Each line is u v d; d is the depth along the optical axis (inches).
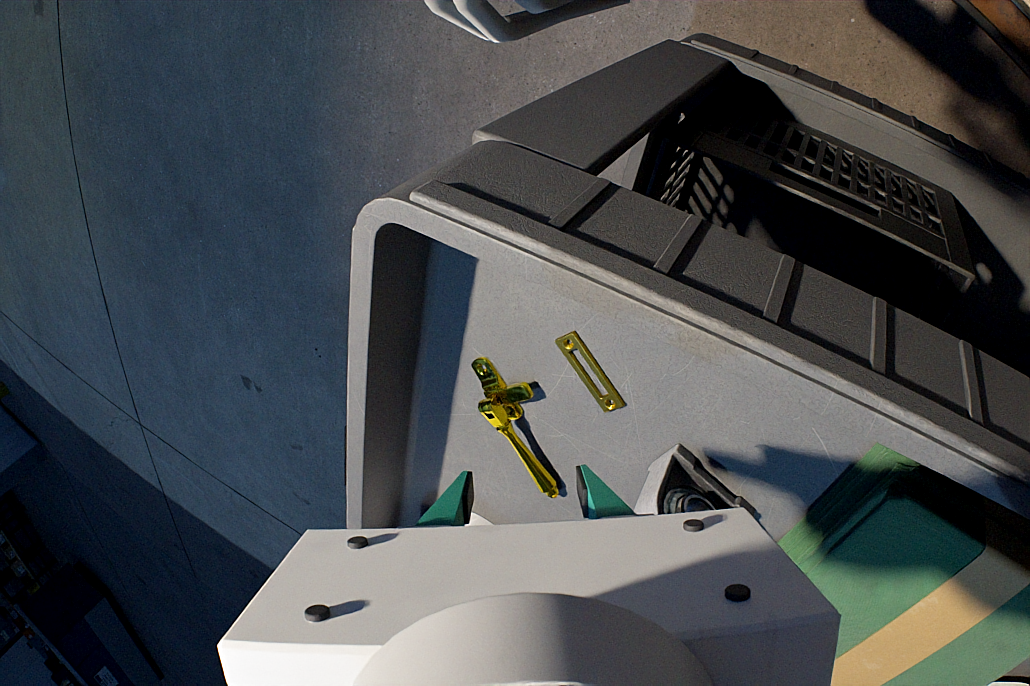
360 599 6.08
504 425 17.70
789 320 12.13
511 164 15.08
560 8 9.80
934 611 12.02
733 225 35.97
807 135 30.03
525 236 12.31
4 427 164.84
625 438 16.87
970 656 12.17
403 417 19.88
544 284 12.37
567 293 12.23
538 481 18.41
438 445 20.67
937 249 22.79
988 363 12.49
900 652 13.05
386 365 17.19
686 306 11.47
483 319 17.05
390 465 20.65
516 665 3.54
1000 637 11.50
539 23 9.34
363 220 13.68
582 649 3.73
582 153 16.53
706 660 5.15
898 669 13.34
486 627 4.01
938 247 23.04
